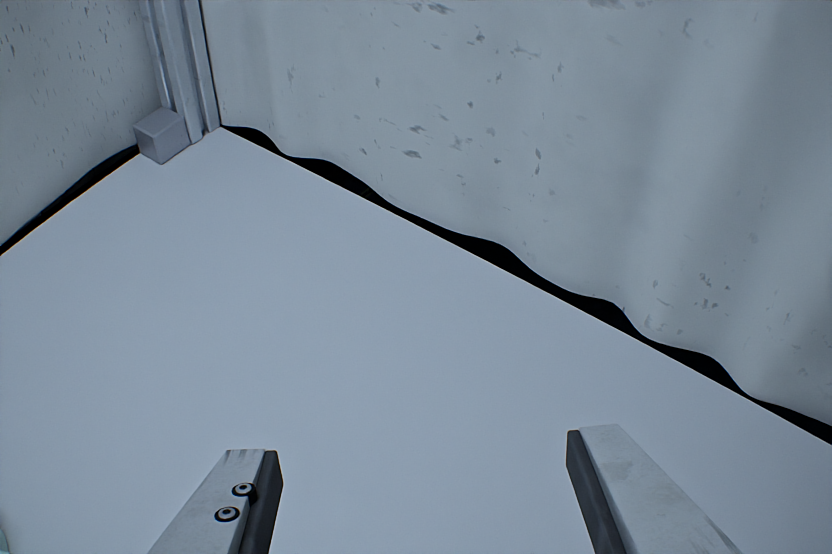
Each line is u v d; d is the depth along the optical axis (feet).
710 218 1.372
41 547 1.282
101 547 1.298
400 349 1.664
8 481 1.376
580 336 1.702
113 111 2.050
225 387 1.577
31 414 1.498
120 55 1.945
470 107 1.617
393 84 1.694
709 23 1.150
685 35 1.196
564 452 1.488
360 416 1.539
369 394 1.578
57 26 1.728
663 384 1.610
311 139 2.083
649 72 1.281
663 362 1.653
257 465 0.340
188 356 1.631
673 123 1.338
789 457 1.471
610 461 0.320
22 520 1.318
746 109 1.168
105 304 1.729
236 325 1.698
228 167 2.103
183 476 1.422
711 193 1.330
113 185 2.043
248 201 2.000
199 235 1.904
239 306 1.739
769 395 1.555
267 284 1.790
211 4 1.906
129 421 1.504
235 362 1.625
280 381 1.594
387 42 1.618
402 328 1.707
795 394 1.519
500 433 1.518
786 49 1.053
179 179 2.063
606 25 1.257
